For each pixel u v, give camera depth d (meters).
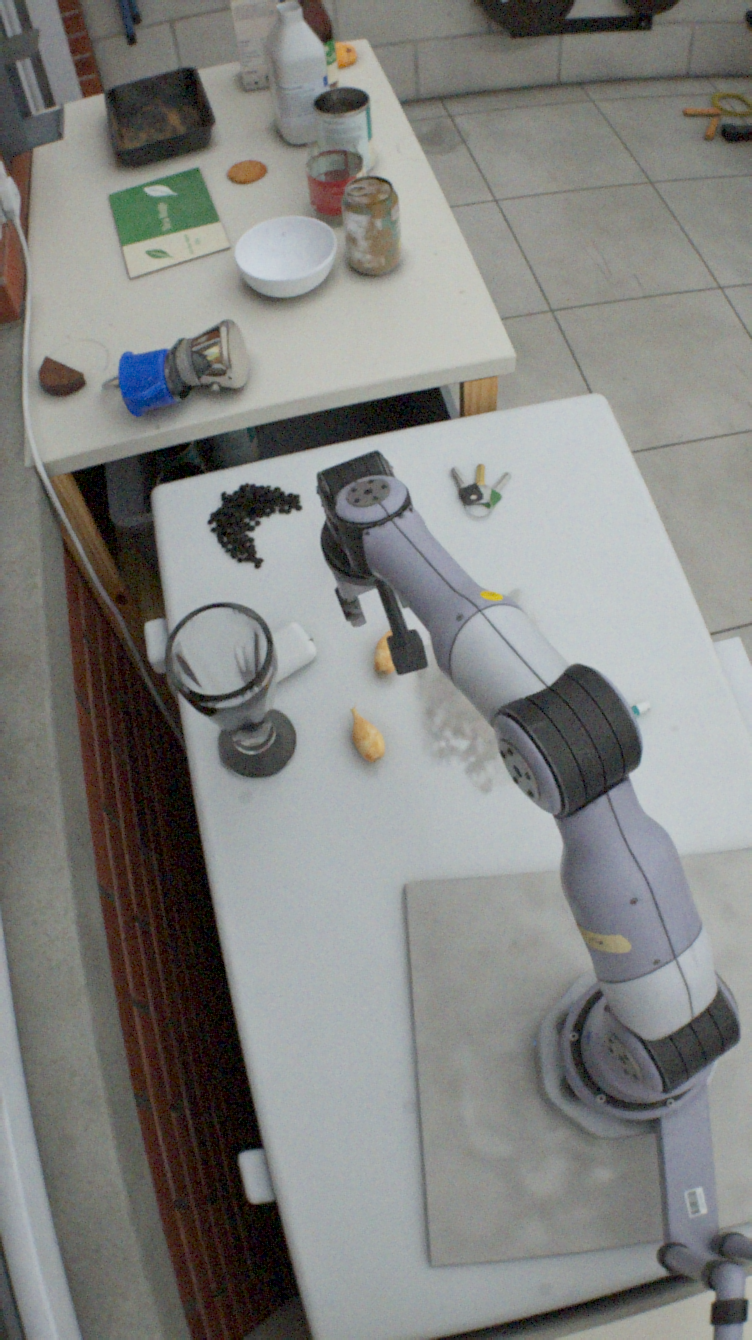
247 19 1.283
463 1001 0.843
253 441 1.571
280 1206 0.780
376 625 1.021
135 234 1.242
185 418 1.092
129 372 1.041
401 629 0.738
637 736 0.515
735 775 0.931
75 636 1.185
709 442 2.160
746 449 2.148
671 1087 0.594
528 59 2.735
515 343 2.312
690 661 0.986
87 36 2.309
